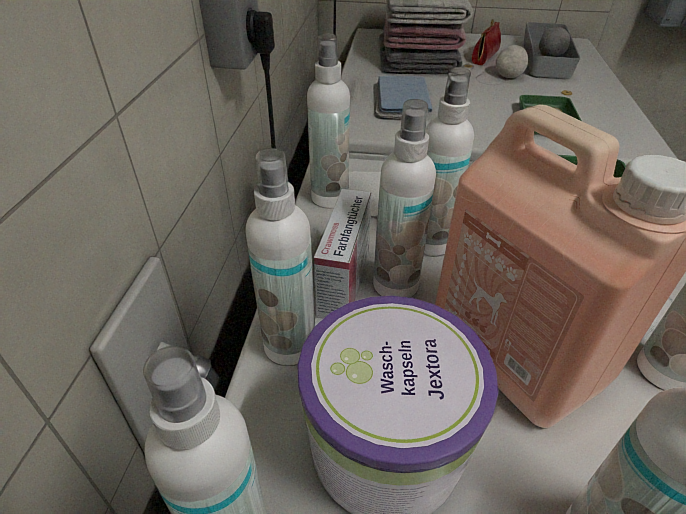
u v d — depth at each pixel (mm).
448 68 1008
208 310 677
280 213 362
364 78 1004
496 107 906
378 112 864
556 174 358
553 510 372
